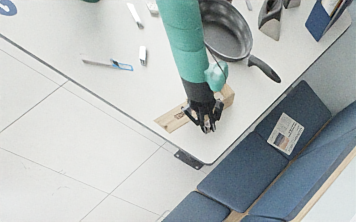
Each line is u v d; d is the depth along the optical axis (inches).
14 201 32.07
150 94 15.72
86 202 36.34
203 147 18.43
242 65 18.45
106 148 35.99
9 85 29.26
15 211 32.37
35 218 33.65
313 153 26.96
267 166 33.59
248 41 17.41
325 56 36.56
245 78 18.83
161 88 15.97
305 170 23.72
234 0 17.01
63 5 12.66
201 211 30.06
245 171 31.96
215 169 29.78
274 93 20.49
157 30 15.07
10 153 30.75
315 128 36.60
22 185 32.10
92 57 13.55
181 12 7.79
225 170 30.41
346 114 29.33
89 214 36.93
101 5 13.43
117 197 38.41
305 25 20.31
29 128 31.11
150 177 40.20
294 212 17.72
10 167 31.07
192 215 29.58
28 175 32.17
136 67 14.97
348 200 13.25
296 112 34.01
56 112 32.10
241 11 17.44
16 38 12.08
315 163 22.58
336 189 16.09
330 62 37.17
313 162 23.57
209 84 11.22
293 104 33.36
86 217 36.82
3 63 28.57
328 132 29.66
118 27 14.05
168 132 15.46
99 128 34.96
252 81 19.19
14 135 30.55
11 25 11.89
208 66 10.83
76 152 34.24
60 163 33.61
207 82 11.66
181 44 9.09
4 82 28.98
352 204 12.48
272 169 34.15
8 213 32.05
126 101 15.13
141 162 38.94
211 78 10.78
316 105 35.49
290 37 19.99
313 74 41.22
